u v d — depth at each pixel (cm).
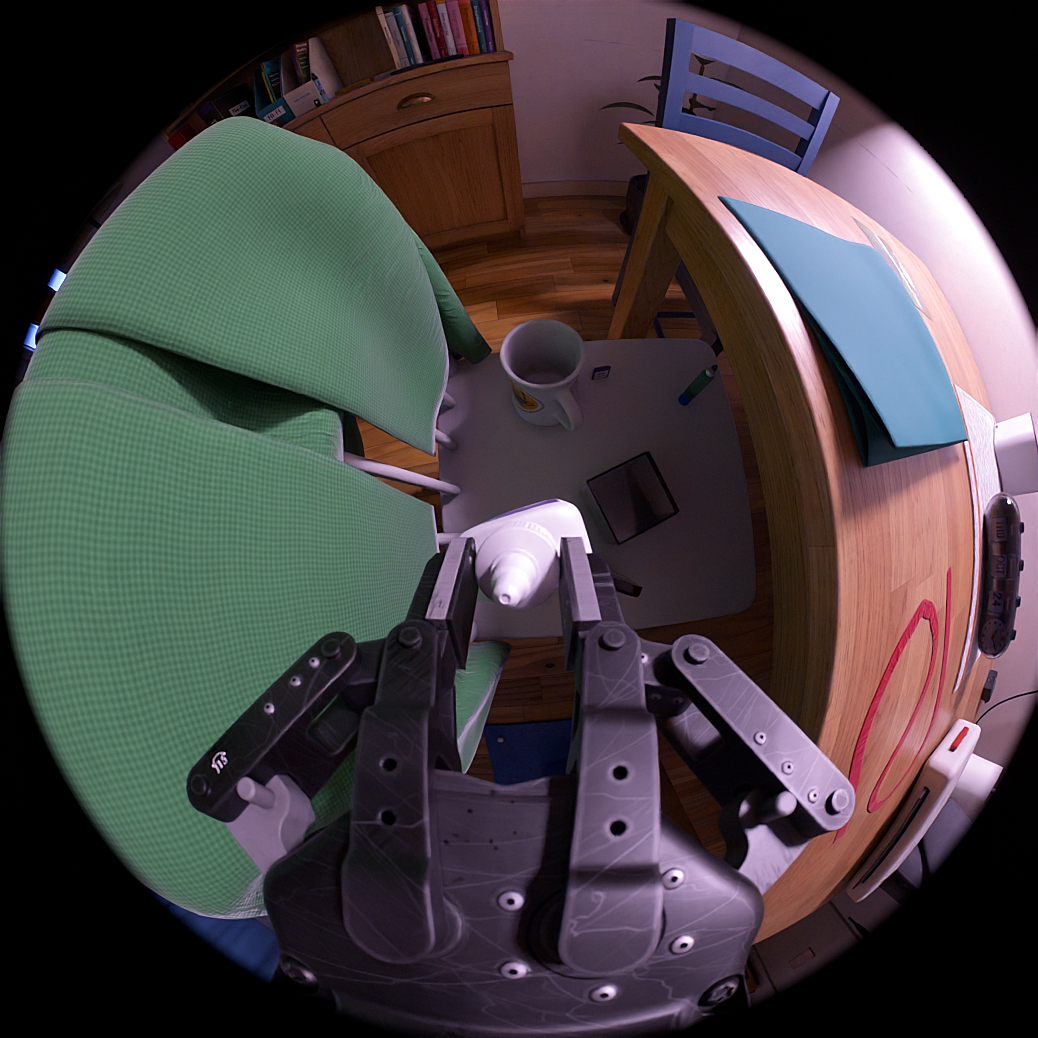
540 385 29.6
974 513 9.7
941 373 9.4
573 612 7.3
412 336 25.3
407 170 51.4
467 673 30.3
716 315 23.7
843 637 11.1
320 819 7.5
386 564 20.4
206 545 8.0
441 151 47.2
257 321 9.9
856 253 12.0
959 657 9.0
